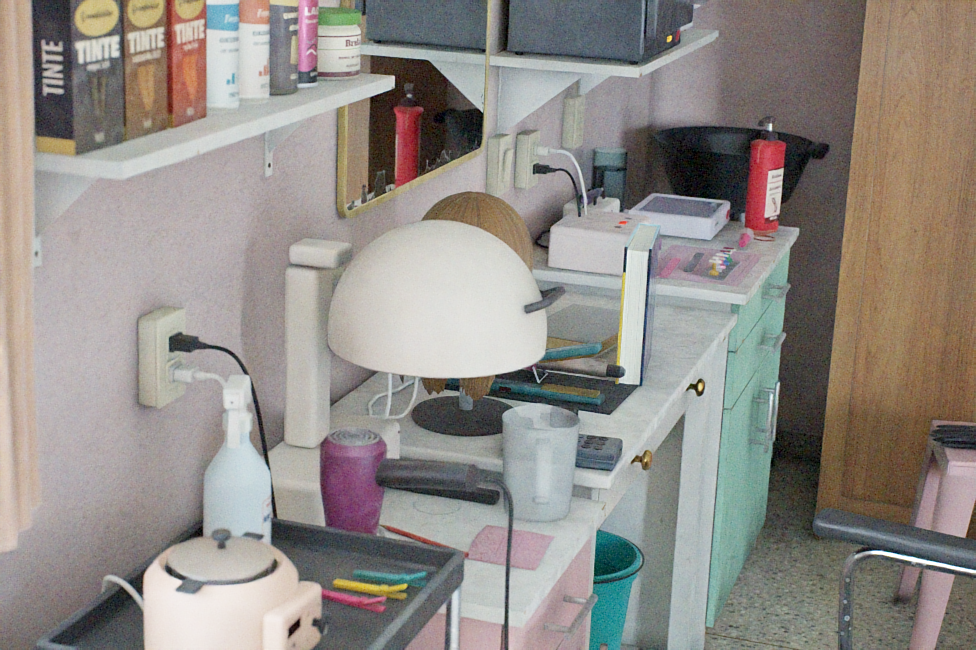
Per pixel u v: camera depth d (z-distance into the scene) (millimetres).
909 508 4229
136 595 1981
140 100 1917
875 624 3886
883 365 4171
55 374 2020
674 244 3840
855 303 4147
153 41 1928
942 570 2504
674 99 4760
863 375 4192
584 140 4156
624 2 3308
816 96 4637
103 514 2169
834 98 4624
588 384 2971
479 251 2273
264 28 2170
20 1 1623
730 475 3638
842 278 4142
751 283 3540
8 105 1604
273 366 2602
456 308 2221
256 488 2082
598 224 3599
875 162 4058
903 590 4008
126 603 2002
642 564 3491
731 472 3646
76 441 2084
